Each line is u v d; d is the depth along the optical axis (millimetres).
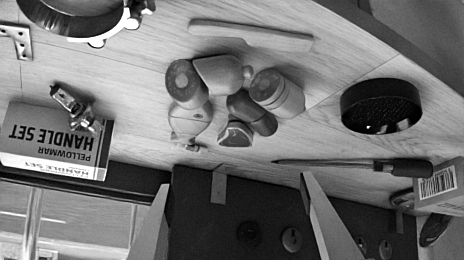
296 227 760
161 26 302
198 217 647
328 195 835
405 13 393
